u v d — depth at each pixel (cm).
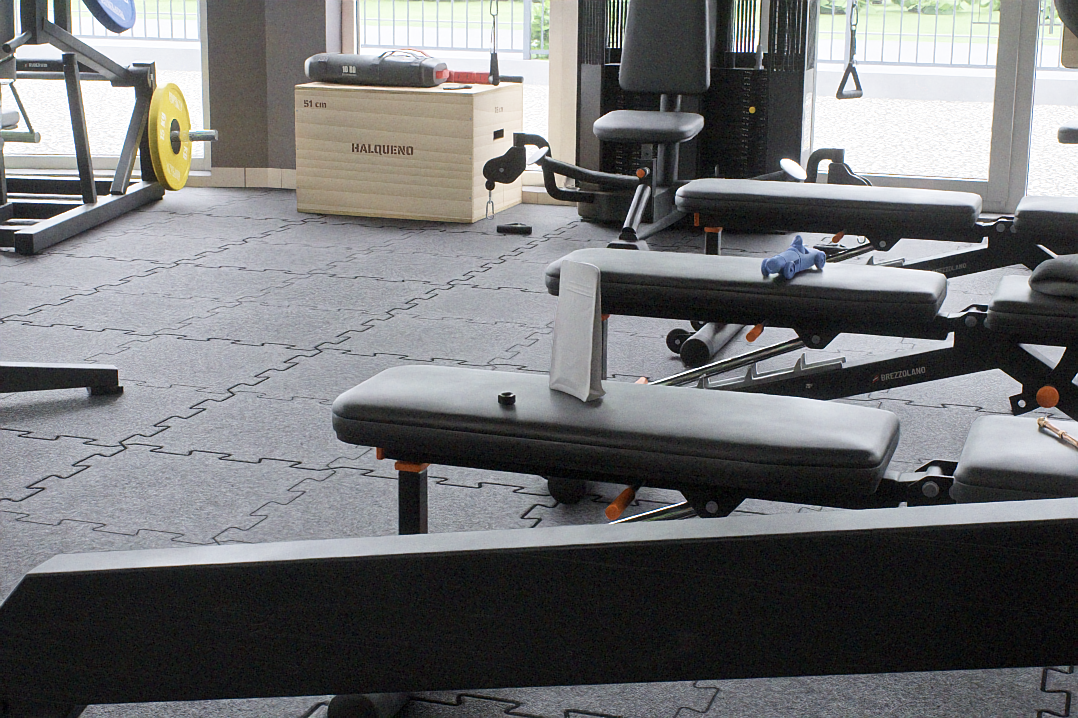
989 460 226.7
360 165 708.4
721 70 685.5
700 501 249.7
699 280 348.3
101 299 544.1
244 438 396.0
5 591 302.3
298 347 484.2
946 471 243.7
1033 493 221.8
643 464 237.8
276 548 159.1
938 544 138.3
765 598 143.2
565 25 748.1
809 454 231.7
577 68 696.6
